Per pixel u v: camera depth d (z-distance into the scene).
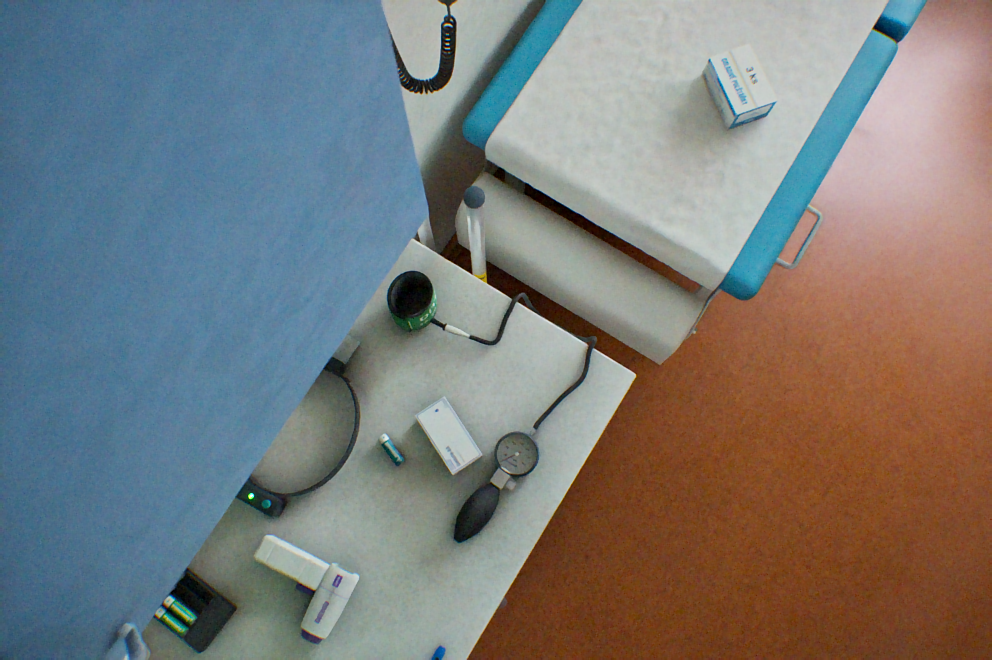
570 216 2.269
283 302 0.486
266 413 0.570
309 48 0.353
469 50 1.523
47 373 0.312
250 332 0.466
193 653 1.191
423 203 0.630
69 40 0.233
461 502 1.241
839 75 1.618
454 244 2.220
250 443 0.575
